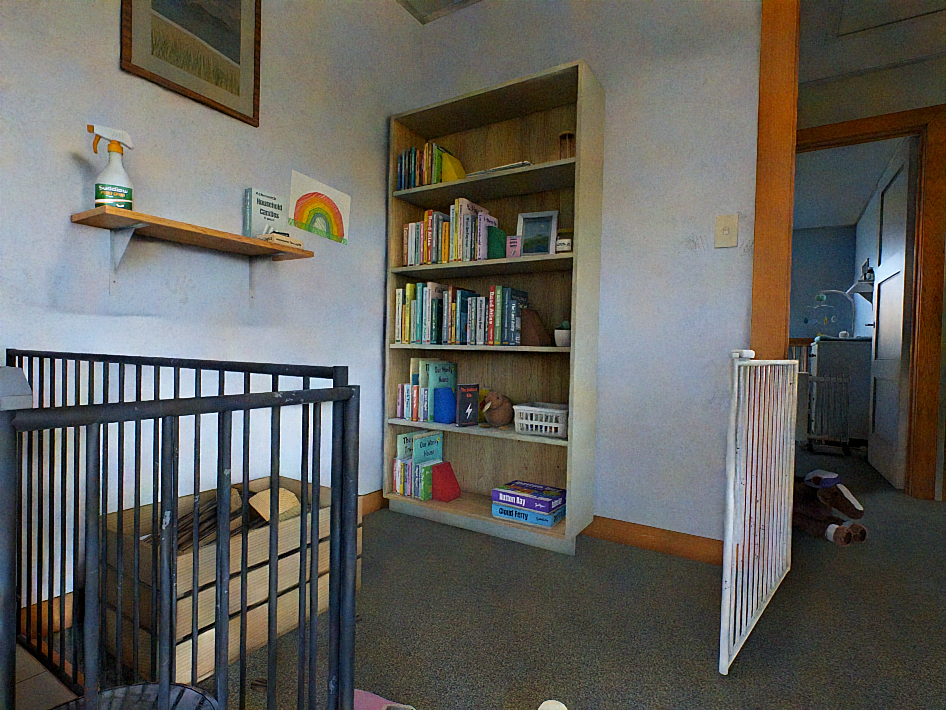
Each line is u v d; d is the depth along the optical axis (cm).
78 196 130.1
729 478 112.0
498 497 197.3
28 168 121.4
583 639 130.5
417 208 238.8
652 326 190.9
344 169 207.8
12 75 118.3
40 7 122.4
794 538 206.8
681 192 185.3
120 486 89.1
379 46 223.2
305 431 62.8
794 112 166.4
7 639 32.3
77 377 98.5
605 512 200.8
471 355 231.4
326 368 60.3
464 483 233.7
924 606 152.3
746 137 174.0
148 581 110.1
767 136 169.1
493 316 198.6
